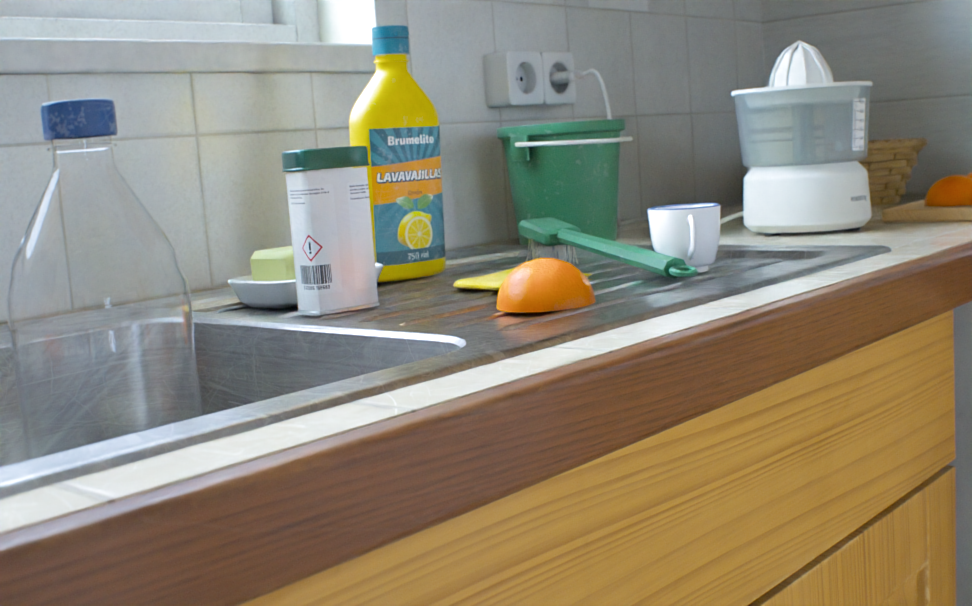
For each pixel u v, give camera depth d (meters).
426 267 1.085
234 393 0.847
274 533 0.425
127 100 1.046
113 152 1.037
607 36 1.598
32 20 1.072
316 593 0.473
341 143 1.241
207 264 1.118
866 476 0.884
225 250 1.133
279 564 0.428
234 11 1.290
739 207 1.763
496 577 0.558
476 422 0.508
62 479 0.427
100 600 0.372
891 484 0.923
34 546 0.356
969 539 1.193
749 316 0.698
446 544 0.530
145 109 1.060
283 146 1.183
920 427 0.966
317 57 1.189
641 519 0.651
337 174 0.862
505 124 1.442
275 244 1.180
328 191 0.858
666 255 0.936
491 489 0.517
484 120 1.412
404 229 1.063
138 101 1.054
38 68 0.961
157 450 0.458
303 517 0.436
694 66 1.770
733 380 0.676
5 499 0.406
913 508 0.962
